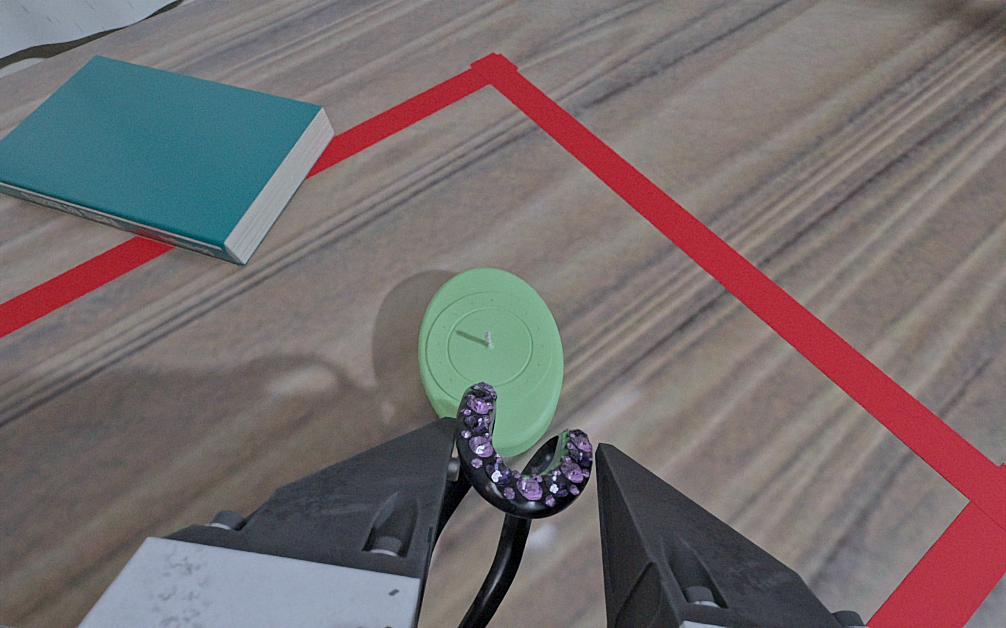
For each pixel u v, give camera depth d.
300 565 0.071
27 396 0.233
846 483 0.203
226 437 0.221
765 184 0.279
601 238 0.265
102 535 0.203
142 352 0.242
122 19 0.367
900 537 0.193
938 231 0.260
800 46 0.335
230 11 0.375
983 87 0.310
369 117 0.315
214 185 0.262
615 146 0.297
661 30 0.348
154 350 0.242
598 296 0.248
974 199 0.270
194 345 0.243
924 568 0.188
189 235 0.249
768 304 0.243
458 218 0.275
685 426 0.216
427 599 0.189
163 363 0.239
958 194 0.271
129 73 0.309
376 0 0.376
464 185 0.286
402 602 0.069
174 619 0.062
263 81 0.335
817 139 0.294
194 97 0.296
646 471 0.125
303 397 0.228
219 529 0.077
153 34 0.364
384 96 0.324
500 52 0.342
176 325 0.248
